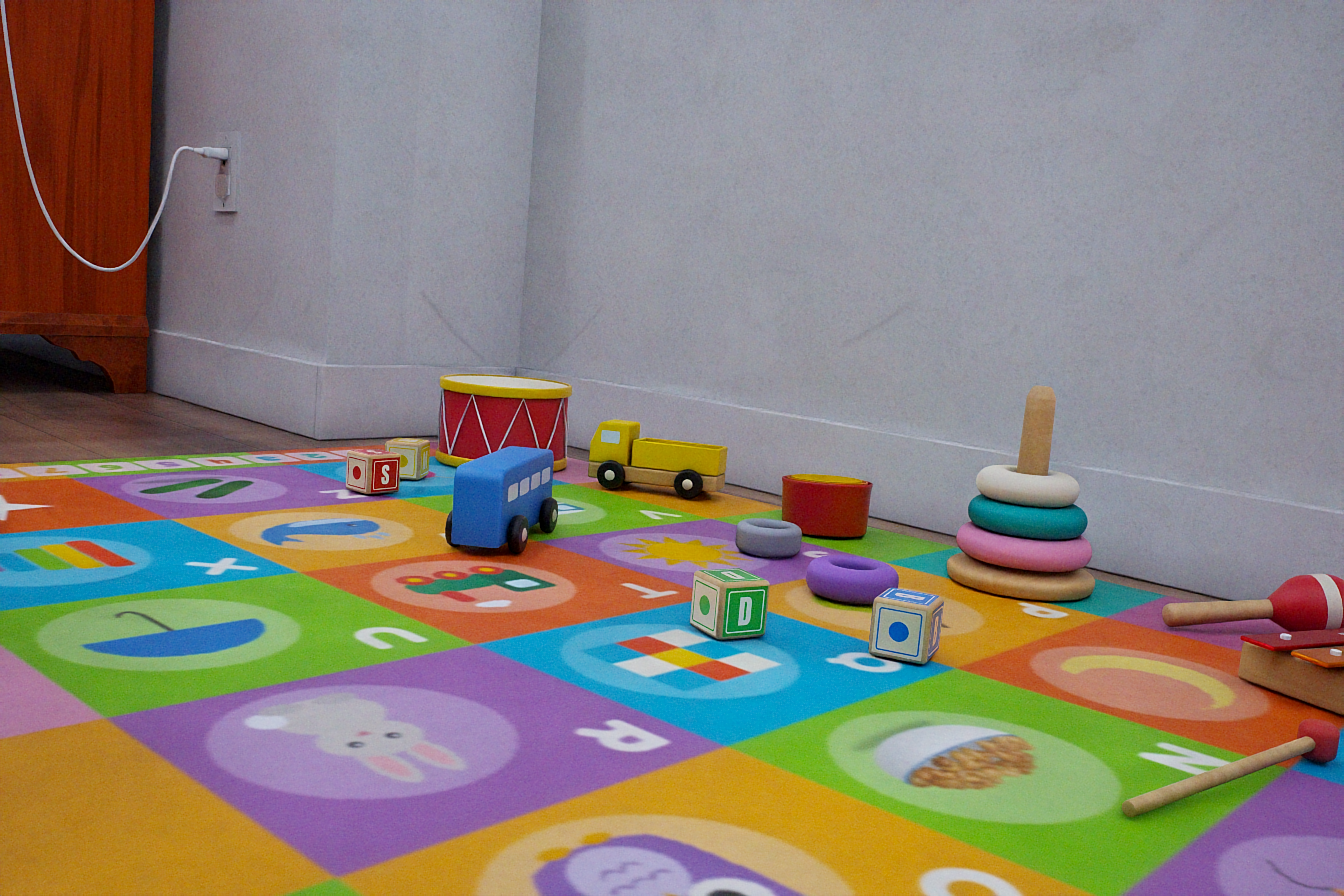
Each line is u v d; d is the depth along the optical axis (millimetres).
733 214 1563
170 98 1950
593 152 1740
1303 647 828
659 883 508
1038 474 1079
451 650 788
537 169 1827
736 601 853
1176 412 1182
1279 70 1104
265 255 1753
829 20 1447
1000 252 1305
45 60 1816
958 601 1027
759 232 1535
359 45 1612
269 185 1738
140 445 1495
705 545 1163
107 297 1932
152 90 1996
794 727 701
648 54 1657
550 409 1484
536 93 1822
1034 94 1271
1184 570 1169
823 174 1463
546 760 625
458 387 1463
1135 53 1195
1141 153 1195
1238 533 1133
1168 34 1172
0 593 827
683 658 812
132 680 687
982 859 554
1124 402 1217
